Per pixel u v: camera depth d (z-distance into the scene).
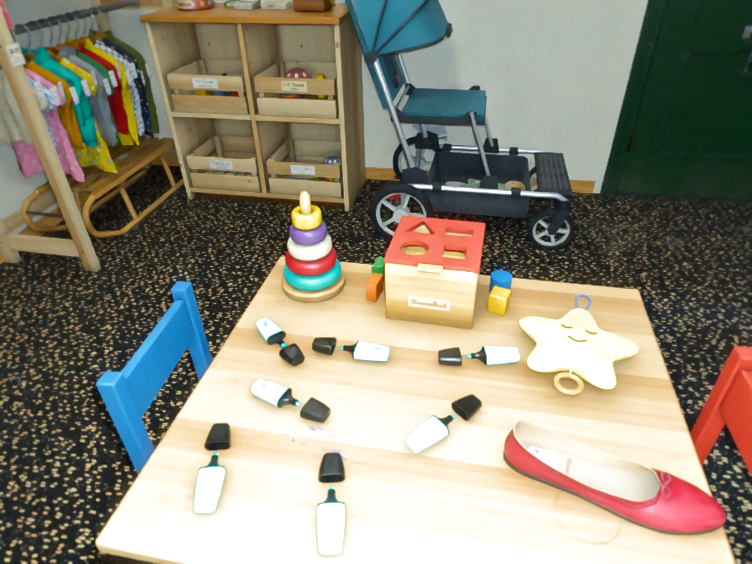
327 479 0.644
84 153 2.050
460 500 0.622
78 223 1.838
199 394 0.768
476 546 0.576
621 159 2.306
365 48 1.785
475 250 0.849
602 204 2.330
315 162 2.533
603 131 2.265
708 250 2.000
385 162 2.546
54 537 1.112
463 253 0.959
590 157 2.339
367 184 2.550
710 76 2.080
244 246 2.088
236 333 0.880
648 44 2.037
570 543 0.577
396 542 0.581
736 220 2.188
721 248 2.010
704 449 0.870
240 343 0.859
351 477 0.650
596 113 2.229
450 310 0.863
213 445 0.691
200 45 2.371
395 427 0.712
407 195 1.962
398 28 1.683
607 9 2.008
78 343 1.625
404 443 0.690
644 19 1.992
